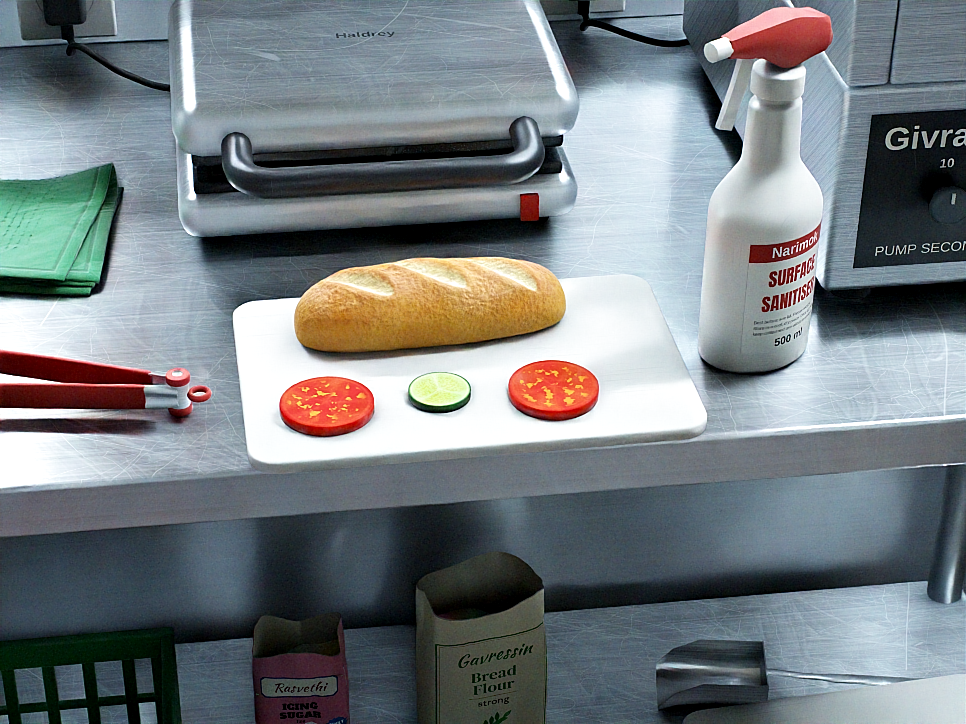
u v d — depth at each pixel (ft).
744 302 4.551
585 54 6.093
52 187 5.288
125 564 7.253
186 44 5.191
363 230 5.199
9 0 6.010
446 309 4.625
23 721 7.032
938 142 4.683
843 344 4.772
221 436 4.440
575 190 5.155
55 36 6.055
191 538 7.232
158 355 4.706
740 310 4.564
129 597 7.333
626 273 5.033
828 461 4.539
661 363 4.637
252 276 5.004
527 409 4.452
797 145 4.455
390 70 5.061
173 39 5.262
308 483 4.375
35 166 5.469
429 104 4.961
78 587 7.278
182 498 4.350
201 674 7.238
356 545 7.351
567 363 4.589
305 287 4.963
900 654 7.361
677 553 7.577
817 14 4.359
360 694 7.159
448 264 4.686
